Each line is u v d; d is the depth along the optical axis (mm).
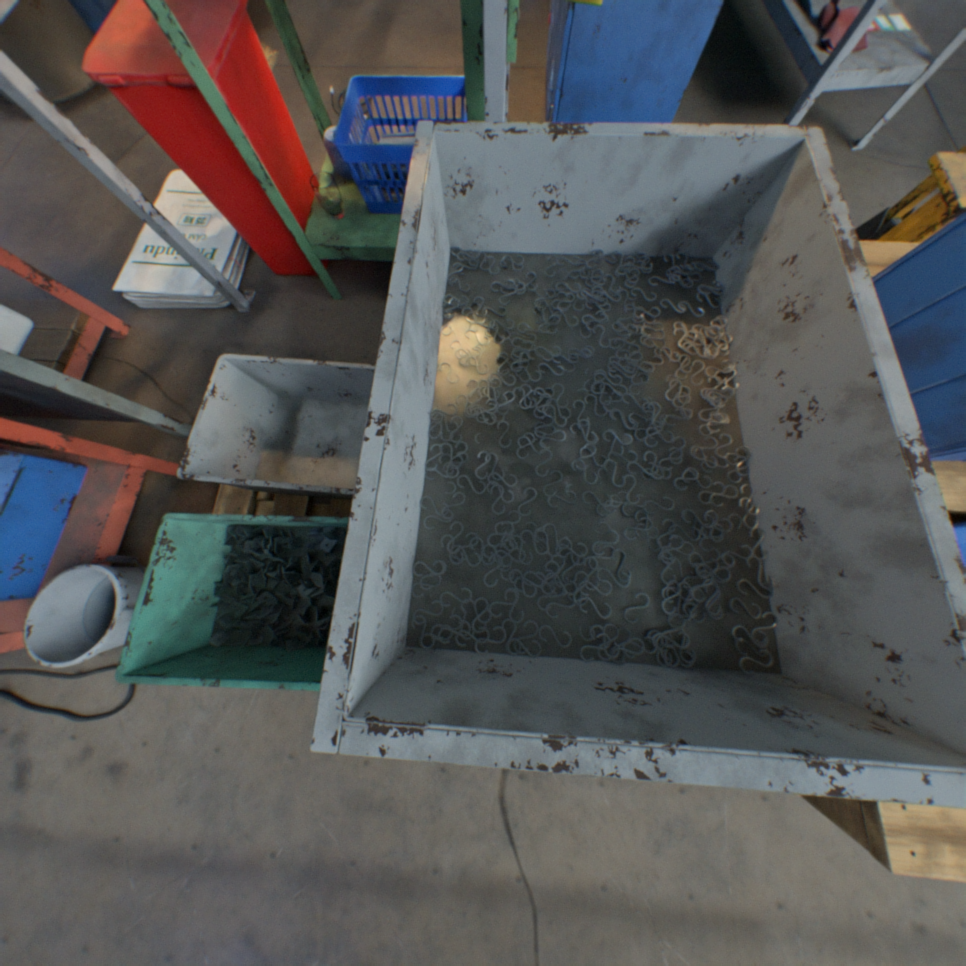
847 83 1029
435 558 500
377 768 722
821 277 423
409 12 1523
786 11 1100
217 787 719
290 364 655
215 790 718
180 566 595
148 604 540
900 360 481
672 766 263
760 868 662
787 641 443
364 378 684
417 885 666
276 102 808
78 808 715
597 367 585
